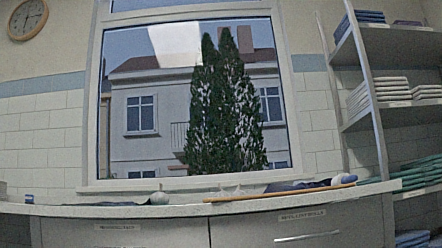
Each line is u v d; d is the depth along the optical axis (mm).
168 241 788
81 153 1479
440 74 1594
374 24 1225
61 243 778
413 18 1709
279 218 805
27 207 778
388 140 1499
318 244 785
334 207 811
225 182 1423
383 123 1379
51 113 1532
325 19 1683
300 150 1564
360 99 1311
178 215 783
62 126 1514
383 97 1193
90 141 1571
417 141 1496
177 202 1407
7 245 1335
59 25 1676
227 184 1421
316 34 1655
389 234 790
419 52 1448
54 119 1523
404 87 1208
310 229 796
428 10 1664
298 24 1670
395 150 1484
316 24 1672
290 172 1535
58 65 1606
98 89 1661
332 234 752
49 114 1532
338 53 1457
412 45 1372
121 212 783
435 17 1604
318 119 1528
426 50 1423
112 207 786
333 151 1485
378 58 1521
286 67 1681
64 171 1453
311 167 1465
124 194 1429
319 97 1558
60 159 1468
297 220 803
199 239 791
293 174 1436
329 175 1454
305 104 1548
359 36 1205
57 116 1528
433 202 1405
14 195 1396
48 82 1579
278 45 1716
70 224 794
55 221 794
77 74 1590
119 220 801
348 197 794
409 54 1473
